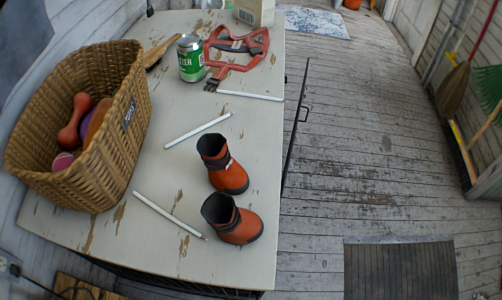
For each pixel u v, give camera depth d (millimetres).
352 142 1402
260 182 502
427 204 1195
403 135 1460
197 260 412
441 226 1121
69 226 419
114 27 756
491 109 982
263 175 510
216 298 932
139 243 419
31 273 442
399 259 1030
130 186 481
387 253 1049
